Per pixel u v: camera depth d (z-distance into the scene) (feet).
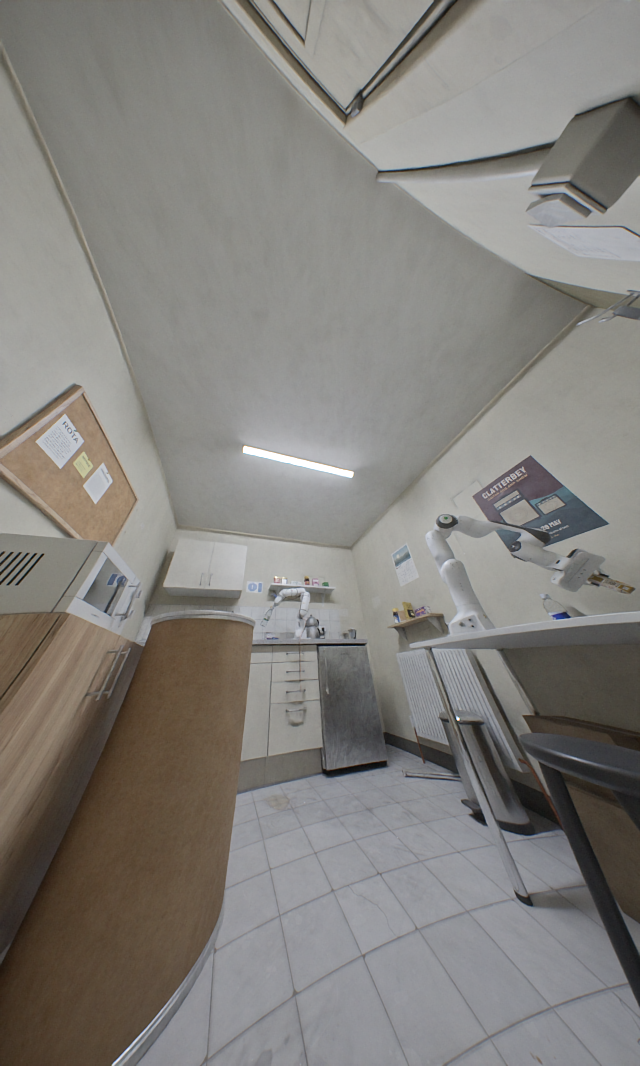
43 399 3.270
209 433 6.437
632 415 4.027
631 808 1.674
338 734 6.017
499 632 3.091
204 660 3.345
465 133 1.582
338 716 6.228
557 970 2.540
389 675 8.209
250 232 3.773
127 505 5.475
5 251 2.904
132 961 2.265
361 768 6.040
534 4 0.816
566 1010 2.340
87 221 3.772
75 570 2.530
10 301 2.916
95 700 2.723
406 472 8.040
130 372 5.065
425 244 3.972
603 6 0.848
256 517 9.830
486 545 5.621
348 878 3.117
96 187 3.582
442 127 1.666
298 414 6.090
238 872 3.333
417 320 4.668
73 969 2.215
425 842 3.647
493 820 3.237
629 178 1.110
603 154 1.059
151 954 2.311
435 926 2.691
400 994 2.279
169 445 6.709
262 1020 2.207
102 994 2.192
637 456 3.896
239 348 4.868
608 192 1.122
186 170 3.453
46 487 3.375
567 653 4.219
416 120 1.784
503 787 4.196
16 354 2.960
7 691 1.877
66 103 3.269
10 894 2.564
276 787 5.327
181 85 3.150
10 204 2.990
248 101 3.188
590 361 4.587
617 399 4.195
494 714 4.834
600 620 2.373
